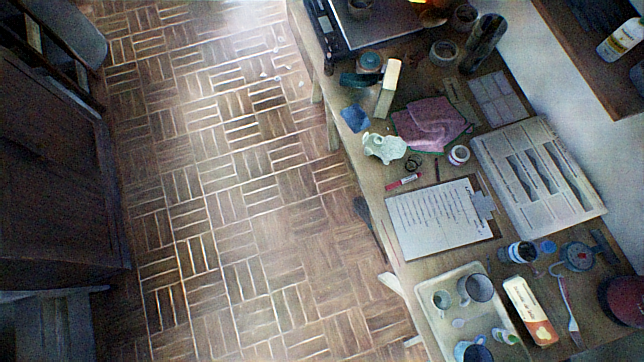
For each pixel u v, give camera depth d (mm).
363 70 1213
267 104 2075
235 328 1681
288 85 2116
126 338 1672
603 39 821
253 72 2150
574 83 1074
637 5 848
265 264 1776
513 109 1215
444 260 1053
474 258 1055
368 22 1269
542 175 1096
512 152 1121
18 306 1281
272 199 1887
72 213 1470
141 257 1793
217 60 2177
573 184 1085
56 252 1299
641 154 949
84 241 1488
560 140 1133
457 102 1226
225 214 1862
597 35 825
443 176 1139
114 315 1705
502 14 1268
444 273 1017
